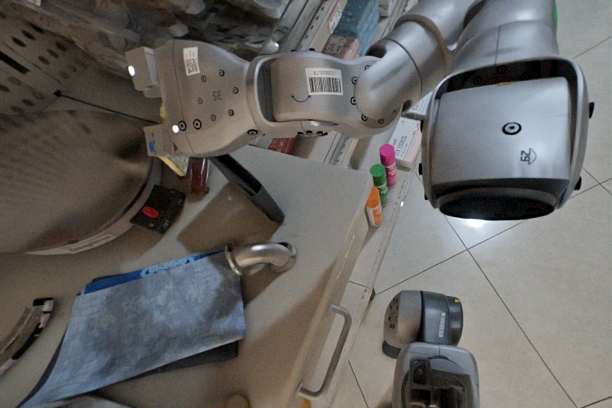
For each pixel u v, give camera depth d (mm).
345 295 1110
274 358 366
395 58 250
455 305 539
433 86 281
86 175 454
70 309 424
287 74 228
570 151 152
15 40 611
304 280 398
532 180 138
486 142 150
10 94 552
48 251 441
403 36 257
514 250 1268
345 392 1147
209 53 251
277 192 455
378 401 1122
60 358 391
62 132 488
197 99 258
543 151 139
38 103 569
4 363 402
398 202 1226
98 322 402
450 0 261
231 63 249
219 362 372
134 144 469
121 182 444
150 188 463
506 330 1158
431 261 1294
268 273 408
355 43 869
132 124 485
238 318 377
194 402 359
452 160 153
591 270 1202
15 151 477
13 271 455
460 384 383
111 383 364
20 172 463
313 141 899
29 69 561
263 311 389
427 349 451
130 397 371
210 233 443
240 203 456
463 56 203
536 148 141
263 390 354
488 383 1100
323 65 228
